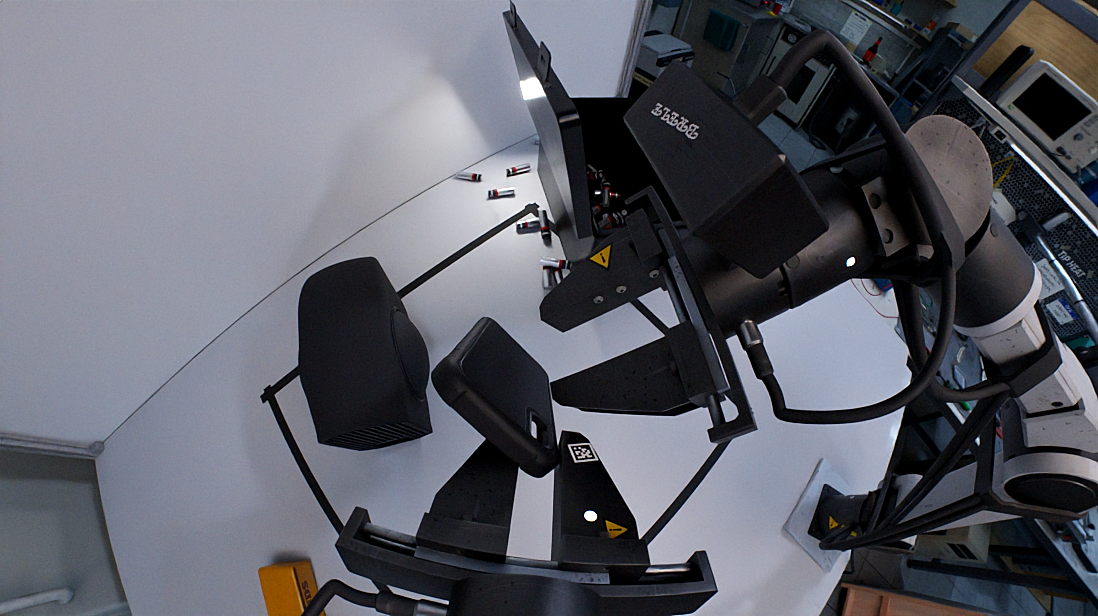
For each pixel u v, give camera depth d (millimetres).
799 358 514
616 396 161
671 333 150
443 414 440
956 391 95
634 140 581
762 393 480
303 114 351
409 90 445
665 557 361
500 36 473
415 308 512
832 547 211
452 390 150
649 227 182
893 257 105
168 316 347
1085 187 270
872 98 69
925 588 784
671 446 438
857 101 2048
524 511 387
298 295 504
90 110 144
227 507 325
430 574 93
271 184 382
